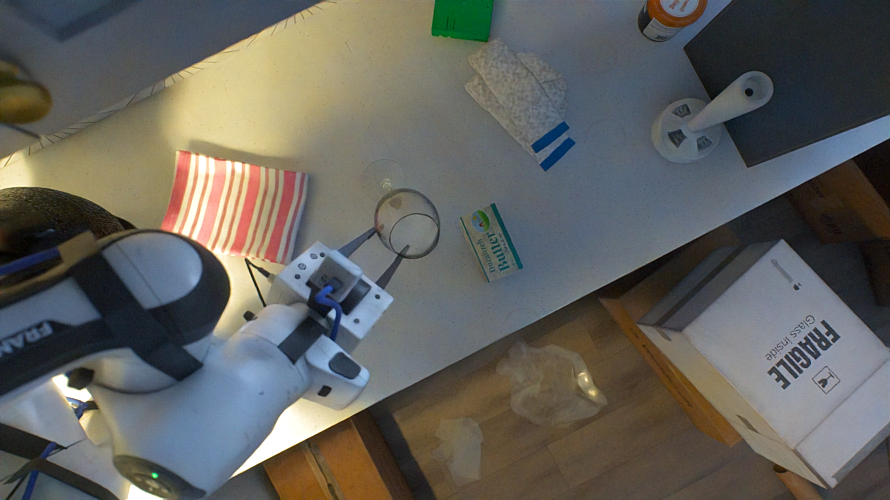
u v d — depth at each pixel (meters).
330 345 0.466
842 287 1.755
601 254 0.847
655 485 1.724
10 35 0.252
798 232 1.764
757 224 1.766
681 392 1.615
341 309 0.462
